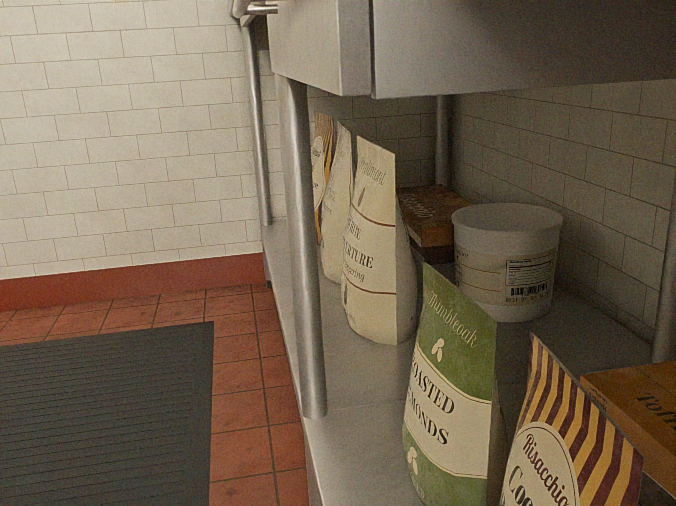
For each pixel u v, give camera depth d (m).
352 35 0.307
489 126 1.720
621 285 1.192
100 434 1.269
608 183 1.199
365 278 1.106
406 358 1.074
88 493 1.097
